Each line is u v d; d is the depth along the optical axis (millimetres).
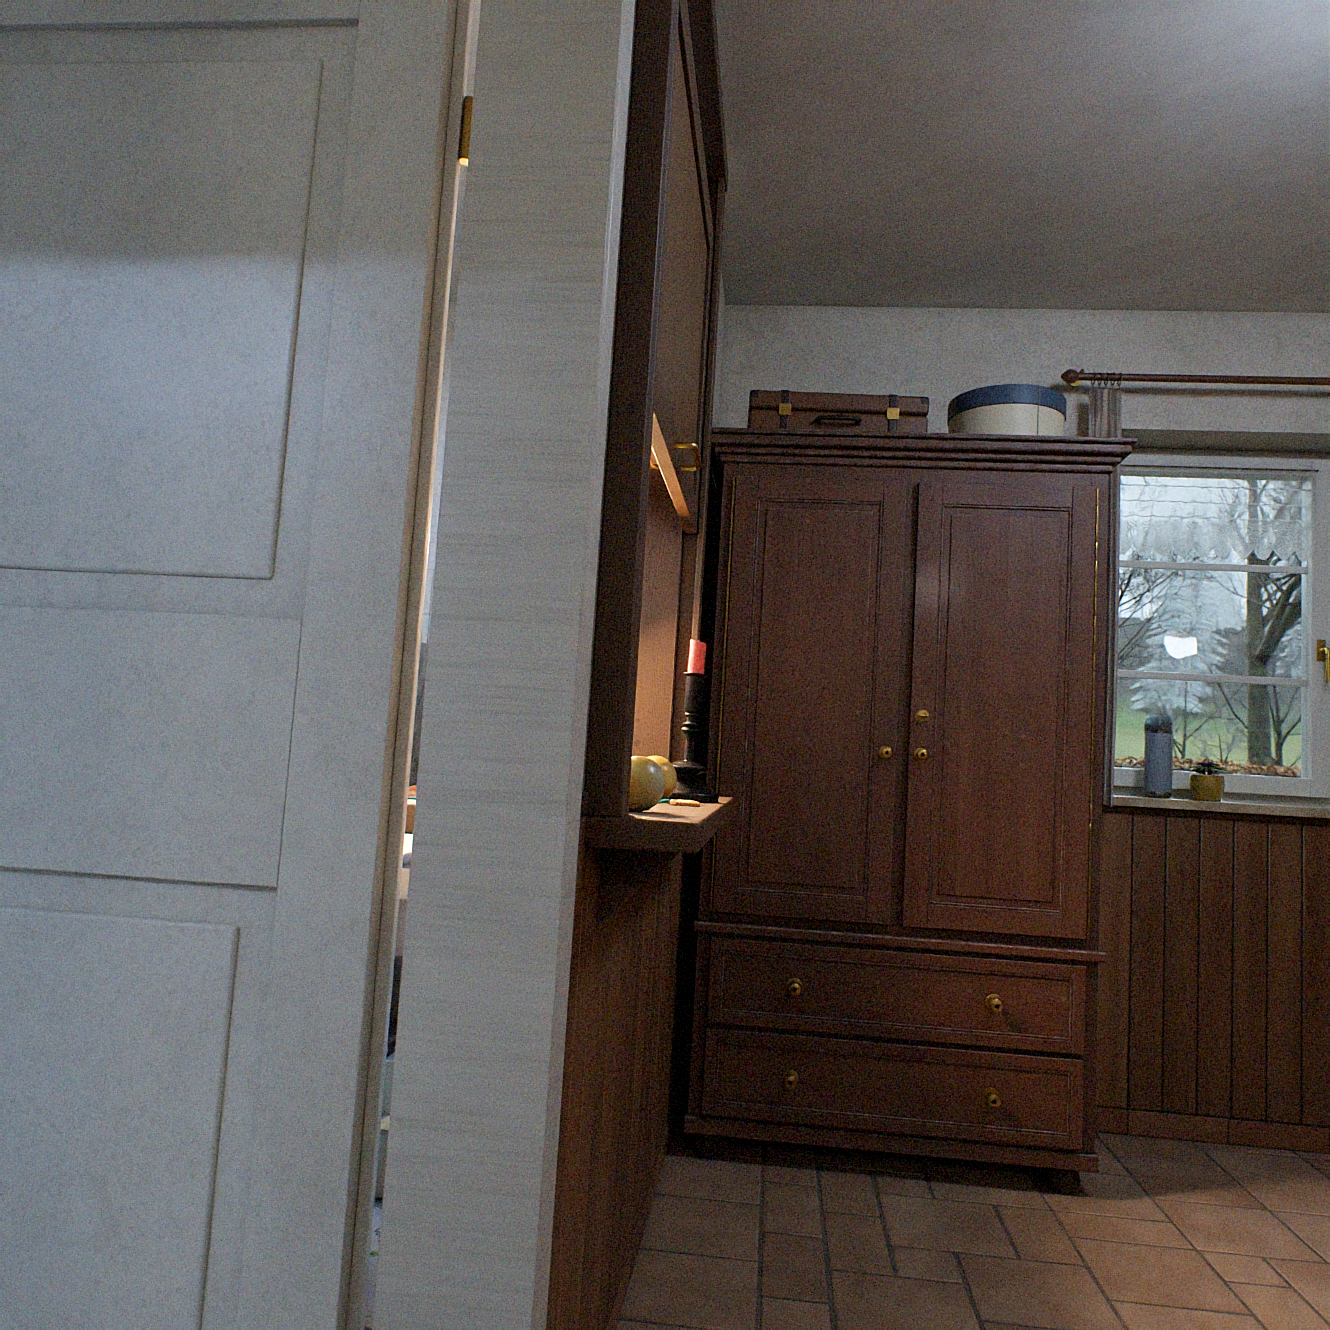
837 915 2657
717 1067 2652
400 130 1209
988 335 3336
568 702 1139
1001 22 2080
